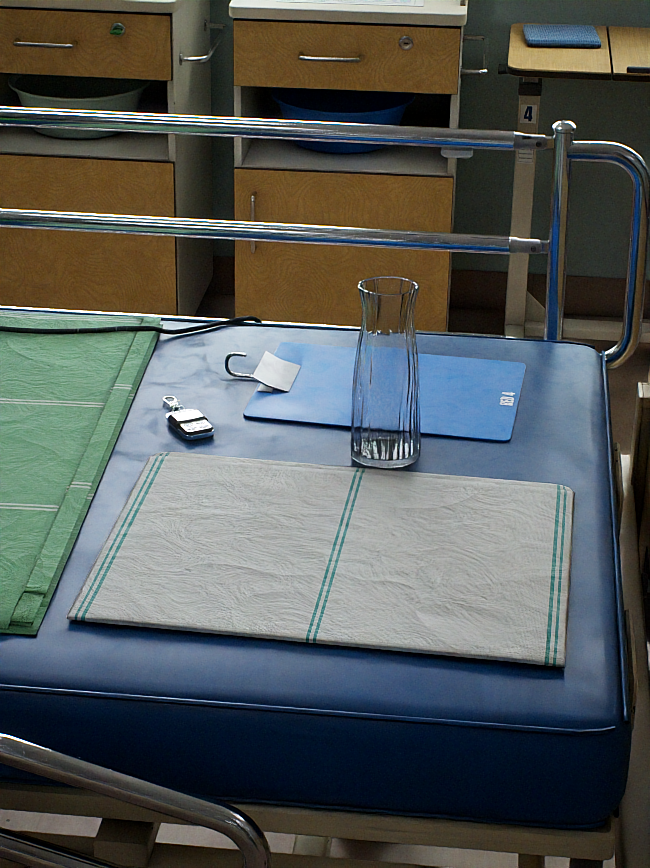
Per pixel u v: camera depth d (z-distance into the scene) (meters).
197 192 4.090
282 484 1.988
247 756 1.648
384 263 3.827
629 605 2.115
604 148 2.322
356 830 1.682
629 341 2.432
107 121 2.378
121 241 3.880
